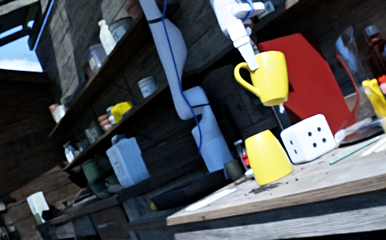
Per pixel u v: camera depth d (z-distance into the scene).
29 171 3.905
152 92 2.299
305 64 1.318
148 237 1.434
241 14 1.050
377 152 0.758
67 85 3.694
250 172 1.173
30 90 4.096
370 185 0.618
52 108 3.772
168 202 1.392
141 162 1.972
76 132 3.901
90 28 2.947
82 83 2.948
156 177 1.779
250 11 1.044
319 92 1.315
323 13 1.429
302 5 1.336
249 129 1.951
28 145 3.958
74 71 3.452
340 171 0.752
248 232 0.952
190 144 1.882
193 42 2.068
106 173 3.516
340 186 0.667
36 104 4.088
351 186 0.648
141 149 2.919
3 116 3.920
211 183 1.352
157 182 1.773
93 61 2.651
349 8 1.341
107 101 3.107
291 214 0.815
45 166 3.982
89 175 2.512
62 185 4.004
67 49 3.426
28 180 3.878
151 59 2.428
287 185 0.865
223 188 1.324
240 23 1.031
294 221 0.815
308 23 1.495
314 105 1.282
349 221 0.701
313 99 1.288
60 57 3.618
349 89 1.449
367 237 1.585
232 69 1.907
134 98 2.751
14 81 4.046
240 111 1.960
